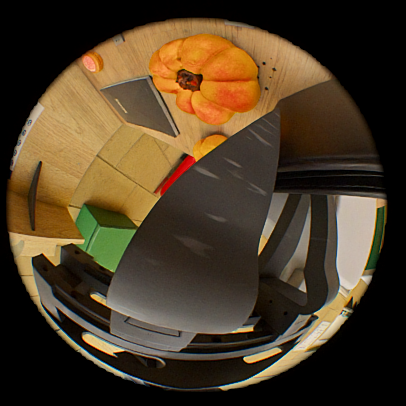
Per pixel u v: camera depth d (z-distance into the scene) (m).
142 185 0.803
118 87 0.154
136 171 0.676
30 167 0.140
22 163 0.101
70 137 0.240
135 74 0.122
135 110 0.225
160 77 0.089
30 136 0.092
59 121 0.168
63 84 0.088
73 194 0.384
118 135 0.434
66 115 0.178
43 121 0.112
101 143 0.369
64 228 0.270
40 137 0.133
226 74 0.057
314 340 0.565
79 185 0.395
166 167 0.914
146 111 0.210
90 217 0.438
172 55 0.052
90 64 0.074
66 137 0.226
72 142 0.258
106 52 0.060
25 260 0.153
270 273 0.065
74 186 0.355
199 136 0.227
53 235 0.205
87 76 0.133
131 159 0.589
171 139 0.309
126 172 0.613
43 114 0.097
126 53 0.072
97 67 0.090
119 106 0.236
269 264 0.062
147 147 0.633
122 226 0.605
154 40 0.051
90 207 0.483
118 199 0.672
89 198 0.478
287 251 0.061
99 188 0.508
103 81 0.155
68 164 0.287
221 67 0.052
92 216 0.438
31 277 0.171
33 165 0.150
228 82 0.068
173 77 0.082
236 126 0.150
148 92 0.147
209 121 0.116
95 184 0.474
